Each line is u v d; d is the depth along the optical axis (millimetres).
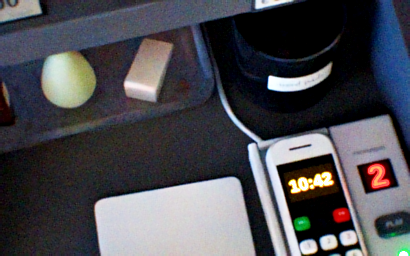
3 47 415
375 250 736
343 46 828
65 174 787
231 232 760
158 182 783
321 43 823
